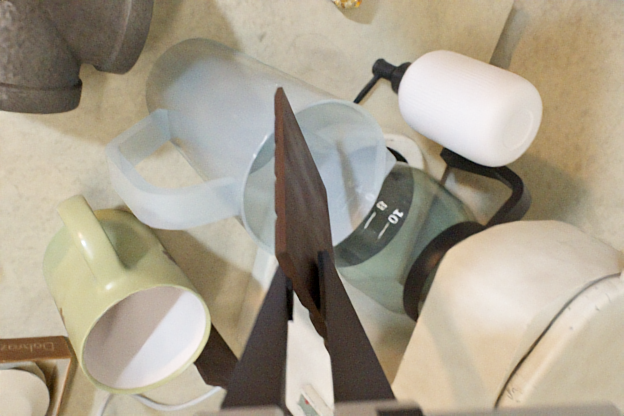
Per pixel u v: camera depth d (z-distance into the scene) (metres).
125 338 0.501
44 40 0.339
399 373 0.447
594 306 0.363
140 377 0.464
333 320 0.193
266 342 0.182
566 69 0.668
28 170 0.453
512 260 0.396
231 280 0.617
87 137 0.467
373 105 0.616
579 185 0.650
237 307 0.639
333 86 0.577
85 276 0.433
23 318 0.507
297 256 0.219
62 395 0.525
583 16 0.655
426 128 0.509
